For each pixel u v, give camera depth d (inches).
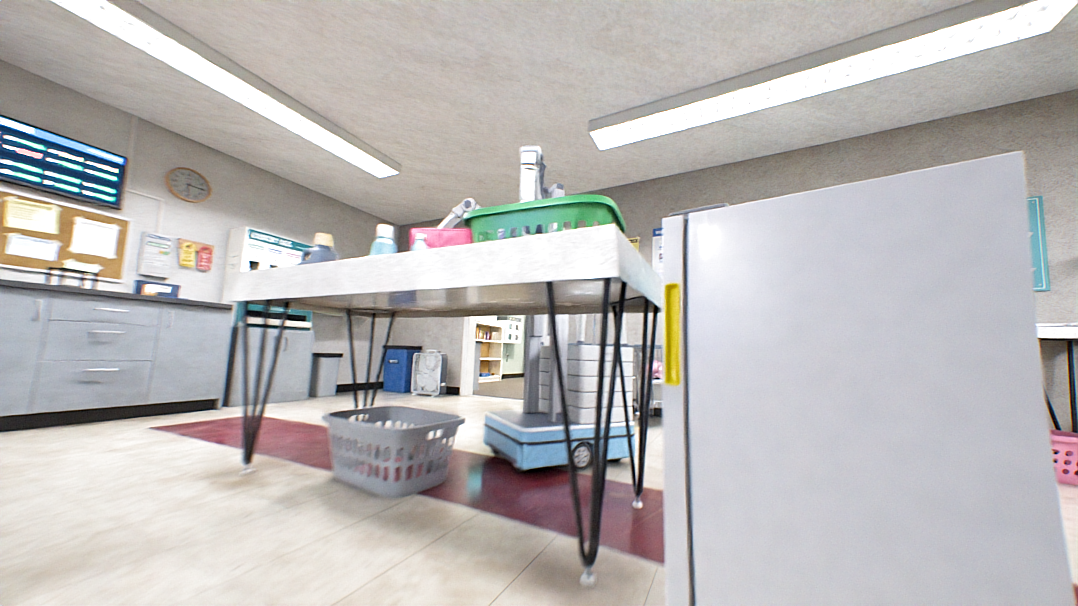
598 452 37.52
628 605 34.99
